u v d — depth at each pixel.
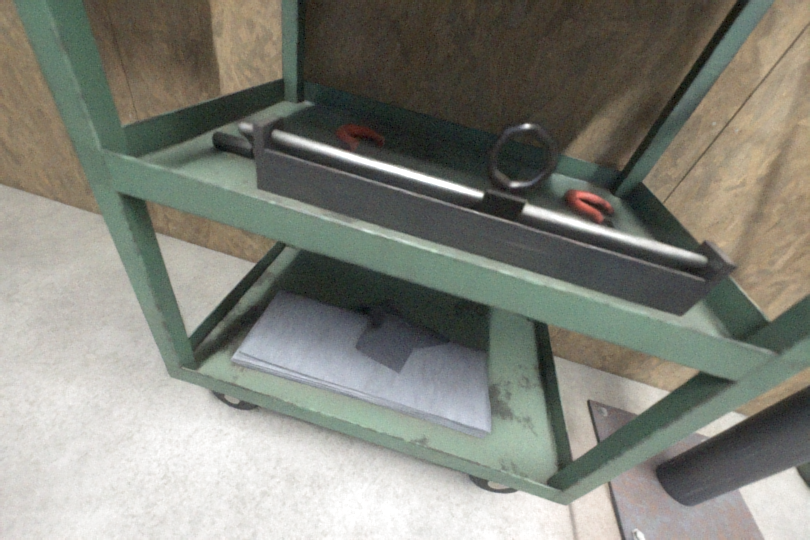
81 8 0.269
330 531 0.589
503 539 0.634
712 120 0.591
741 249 0.713
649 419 0.406
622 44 0.555
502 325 0.846
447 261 0.309
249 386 0.593
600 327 0.317
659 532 0.690
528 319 0.877
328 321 0.703
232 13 0.650
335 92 0.665
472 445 0.596
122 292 0.872
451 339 0.775
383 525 0.612
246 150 0.439
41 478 0.562
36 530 0.515
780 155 0.600
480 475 0.554
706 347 0.305
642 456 0.426
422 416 0.604
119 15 0.696
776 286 0.745
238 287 0.718
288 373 0.604
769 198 0.645
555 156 0.322
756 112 0.571
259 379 0.606
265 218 0.324
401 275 0.331
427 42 0.611
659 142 0.576
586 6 0.537
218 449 0.648
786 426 0.574
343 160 0.367
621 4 0.527
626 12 0.531
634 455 0.429
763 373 0.309
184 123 0.442
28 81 0.836
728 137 0.601
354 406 0.605
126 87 0.790
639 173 0.612
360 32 0.624
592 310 0.307
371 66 0.654
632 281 0.365
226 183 0.392
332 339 0.673
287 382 0.613
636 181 0.621
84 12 0.271
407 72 0.647
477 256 0.386
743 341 0.326
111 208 0.361
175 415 0.678
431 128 0.668
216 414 0.695
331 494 0.631
